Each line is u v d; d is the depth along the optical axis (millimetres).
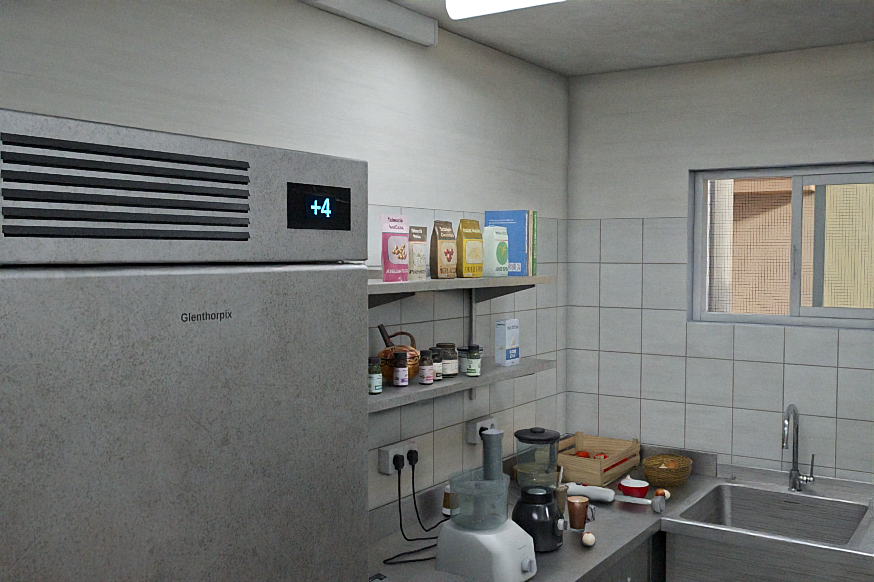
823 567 2812
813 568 2829
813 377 3460
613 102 3886
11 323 953
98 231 1042
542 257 3824
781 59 3485
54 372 997
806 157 3446
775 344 3537
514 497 3364
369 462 2836
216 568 1208
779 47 3405
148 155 1097
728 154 3615
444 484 3182
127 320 1076
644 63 3699
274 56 2430
